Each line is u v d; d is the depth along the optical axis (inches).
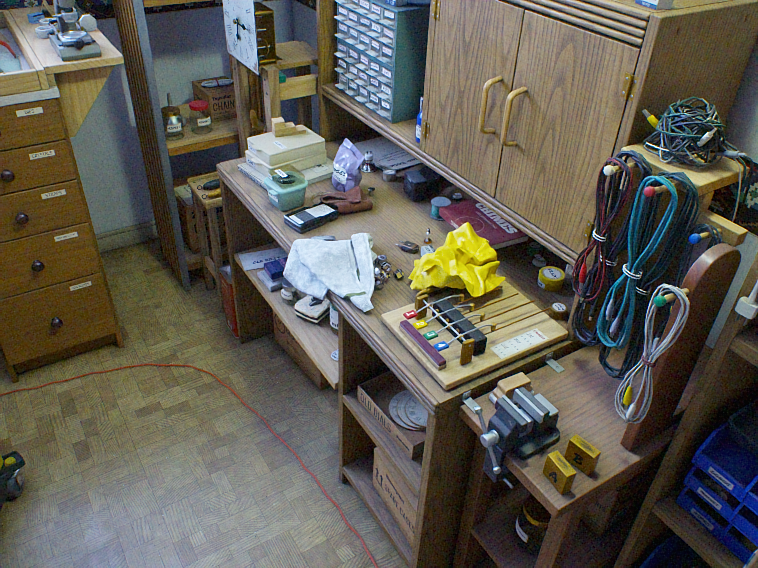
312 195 67.96
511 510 55.91
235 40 73.41
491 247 57.36
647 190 36.08
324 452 74.50
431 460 48.73
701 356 51.13
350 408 62.18
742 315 36.09
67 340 81.55
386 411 61.22
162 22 92.23
